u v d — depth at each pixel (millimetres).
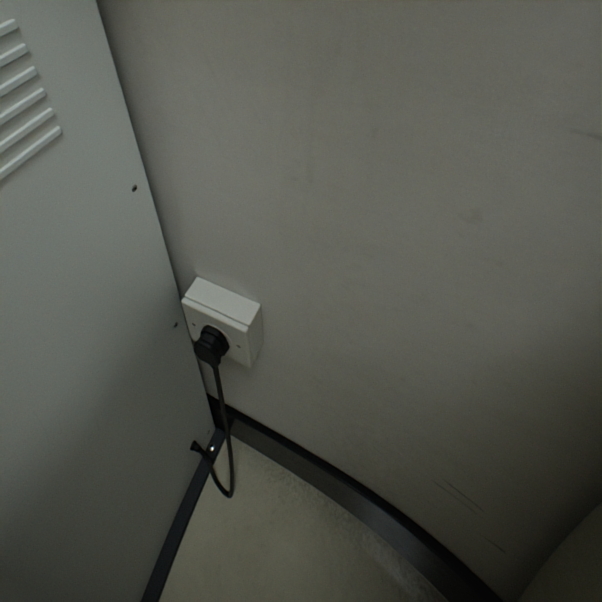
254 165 380
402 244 354
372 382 503
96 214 380
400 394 490
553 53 226
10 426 358
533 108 246
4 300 317
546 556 520
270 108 333
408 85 272
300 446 723
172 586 709
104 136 365
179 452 689
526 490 475
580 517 452
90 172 361
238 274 500
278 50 299
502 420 429
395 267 374
